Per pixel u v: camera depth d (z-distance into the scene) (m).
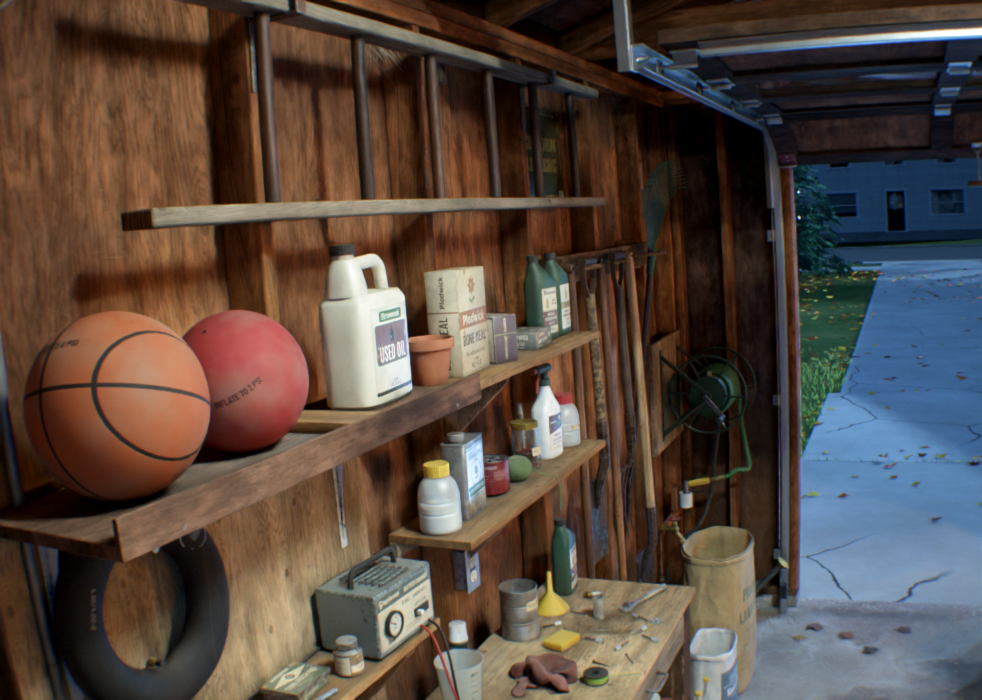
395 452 2.199
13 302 1.228
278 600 1.623
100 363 1.014
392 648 1.690
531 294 2.480
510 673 2.202
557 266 2.583
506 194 2.719
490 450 2.679
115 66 1.394
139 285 1.460
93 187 1.364
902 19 1.809
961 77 2.434
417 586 1.771
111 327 1.051
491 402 2.687
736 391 4.050
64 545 0.983
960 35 1.785
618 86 3.551
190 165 1.565
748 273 4.240
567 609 2.571
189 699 1.279
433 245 2.192
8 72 1.202
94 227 1.368
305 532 1.703
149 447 1.035
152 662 1.238
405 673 2.224
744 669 3.496
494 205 2.286
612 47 3.162
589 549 2.930
